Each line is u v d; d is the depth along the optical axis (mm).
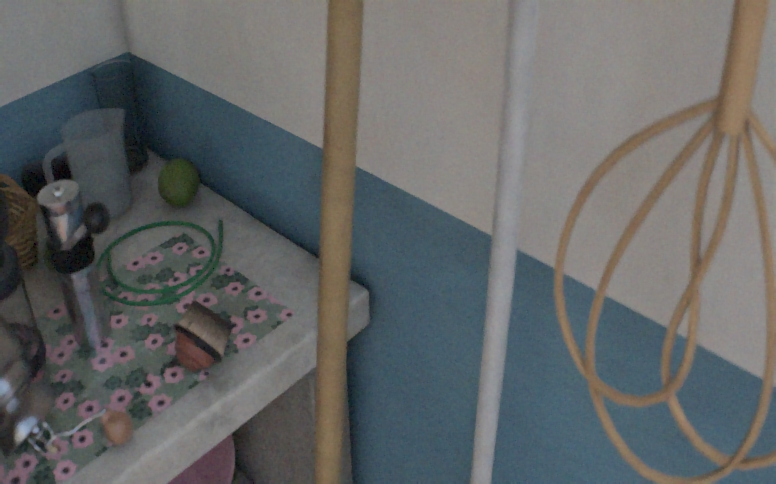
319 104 907
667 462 724
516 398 852
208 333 816
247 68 987
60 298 949
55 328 901
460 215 808
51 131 1153
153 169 1203
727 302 613
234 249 1027
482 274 817
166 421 787
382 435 1088
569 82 649
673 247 633
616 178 651
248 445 1226
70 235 797
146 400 809
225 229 1065
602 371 744
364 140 873
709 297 624
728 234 590
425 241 864
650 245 650
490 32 689
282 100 958
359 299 946
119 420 744
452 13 712
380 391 1048
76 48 1140
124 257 1017
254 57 966
